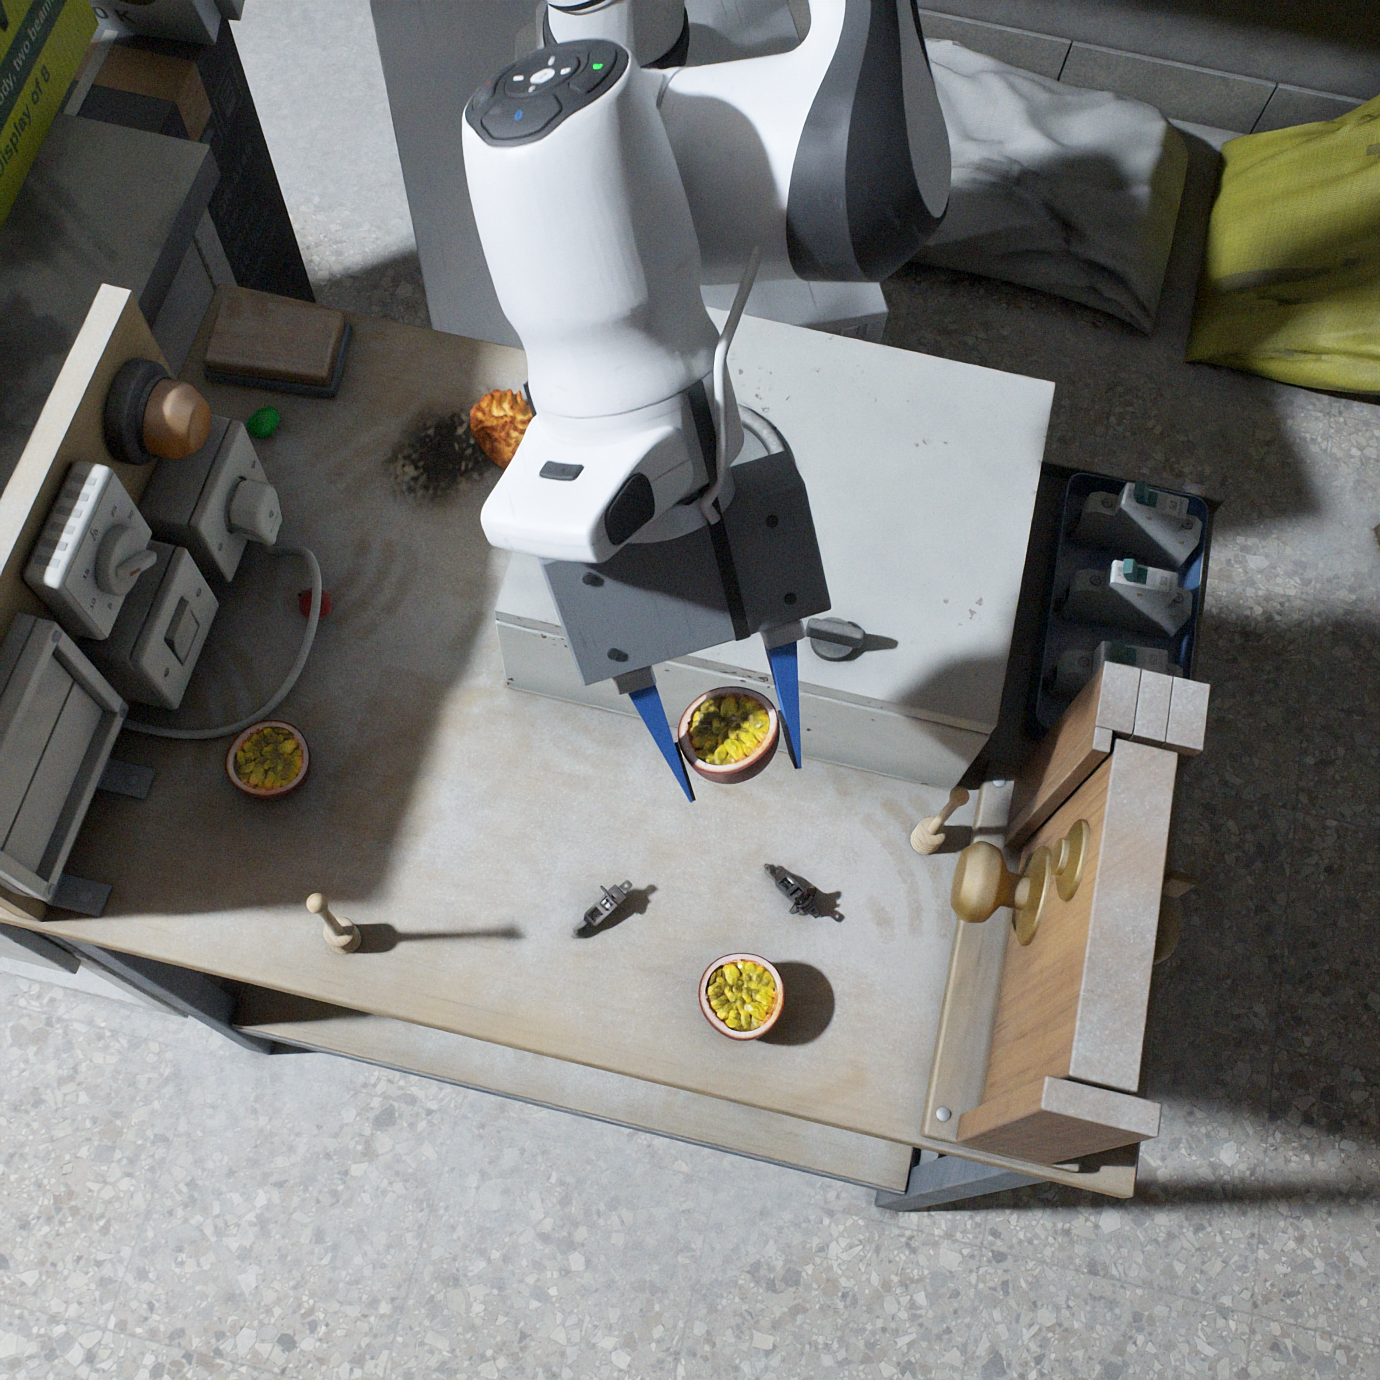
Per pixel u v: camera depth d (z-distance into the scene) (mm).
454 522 1087
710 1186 1646
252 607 1056
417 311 2059
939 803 1021
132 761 1011
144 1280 1590
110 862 985
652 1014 961
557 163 562
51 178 1139
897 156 604
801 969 975
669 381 619
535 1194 1636
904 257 645
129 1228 1608
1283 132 2122
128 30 1318
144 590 939
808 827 1011
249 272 1542
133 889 978
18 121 1113
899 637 923
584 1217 1629
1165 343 2085
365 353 1138
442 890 986
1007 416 986
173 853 988
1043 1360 1593
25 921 968
